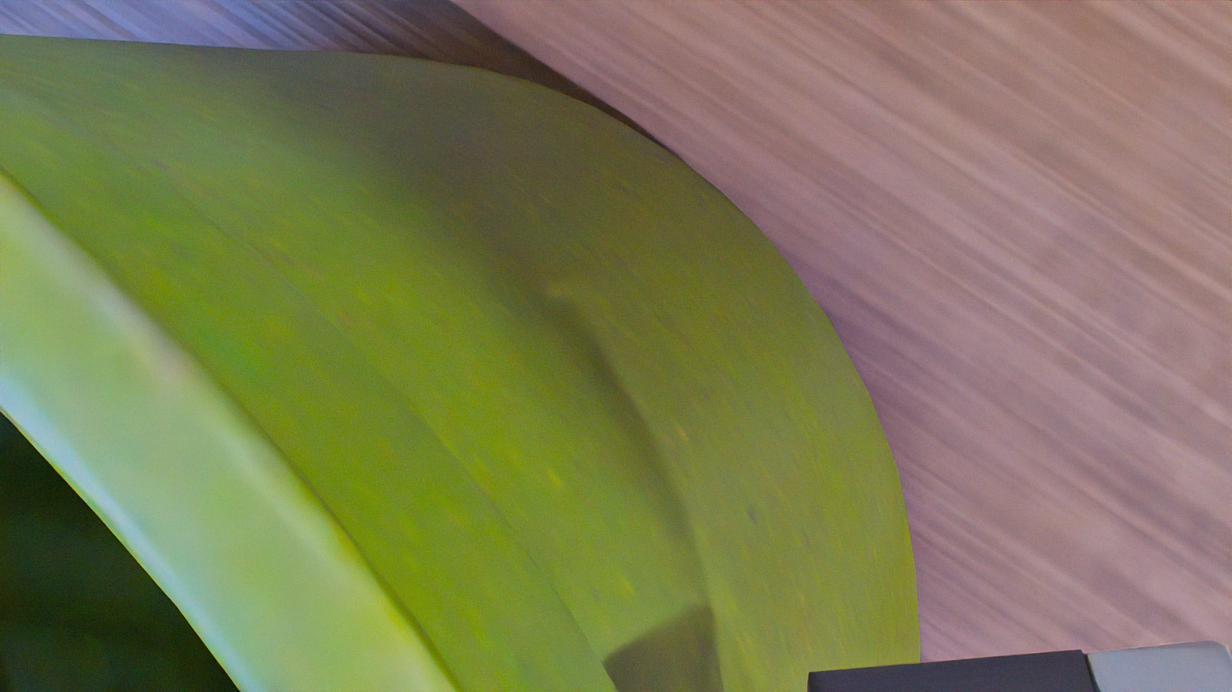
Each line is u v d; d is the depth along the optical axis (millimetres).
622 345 132
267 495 69
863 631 150
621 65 182
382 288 111
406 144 136
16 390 71
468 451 103
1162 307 173
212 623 71
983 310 177
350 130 132
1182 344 173
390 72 158
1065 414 177
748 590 127
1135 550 177
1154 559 177
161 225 92
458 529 91
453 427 104
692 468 129
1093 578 178
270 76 139
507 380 114
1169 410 174
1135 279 173
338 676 70
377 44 187
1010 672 91
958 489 180
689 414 134
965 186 176
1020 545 180
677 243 157
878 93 176
